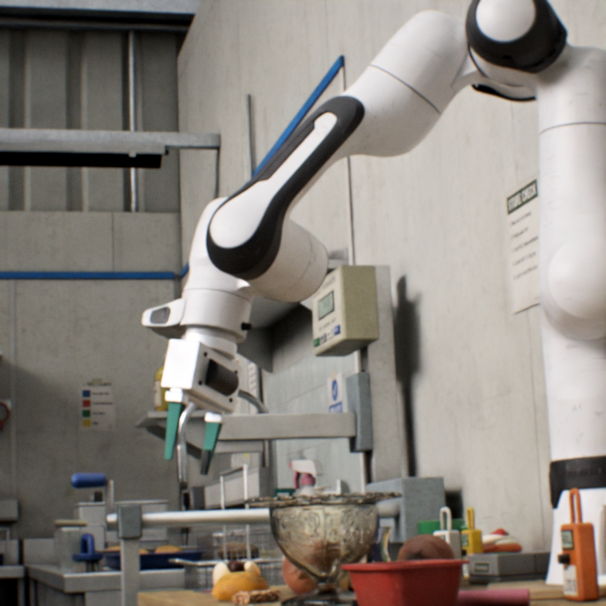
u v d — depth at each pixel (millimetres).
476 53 1600
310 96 3623
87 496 5620
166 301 5859
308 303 3296
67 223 5822
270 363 4110
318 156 1592
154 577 2986
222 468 4931
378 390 2797
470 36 1583
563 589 1397
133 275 5838
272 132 4138
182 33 6162
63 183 5912
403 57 1638
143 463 5703
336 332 2738
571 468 1506
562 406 1529
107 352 5754
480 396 2443
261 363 4103
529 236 2220
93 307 5776
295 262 1628
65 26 6002
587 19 2010
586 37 2014
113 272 5819
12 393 5622
